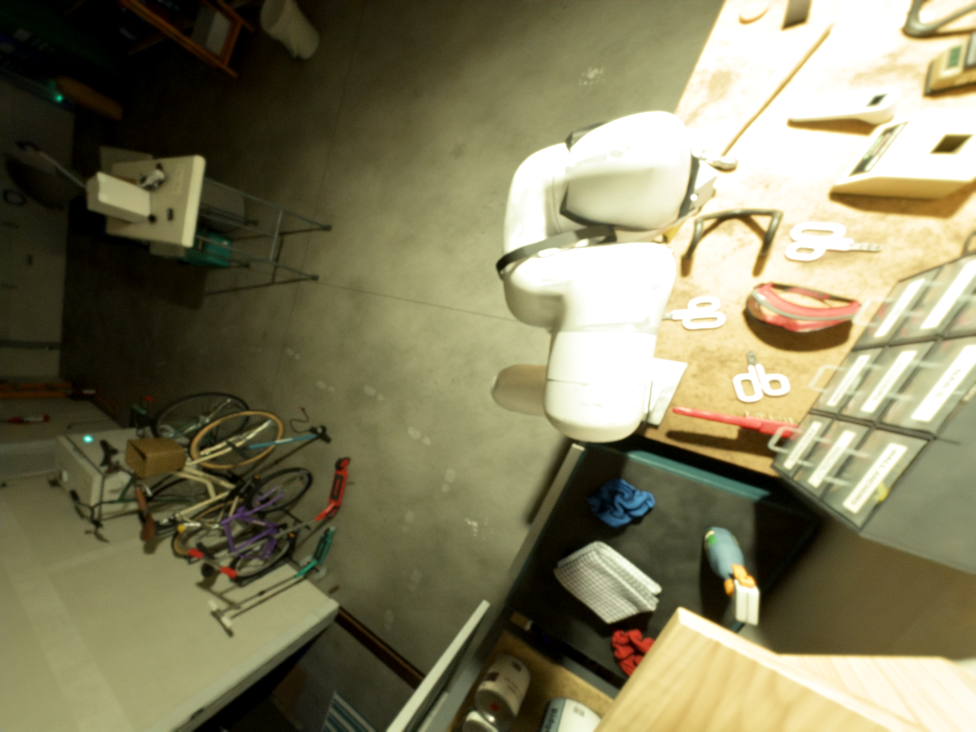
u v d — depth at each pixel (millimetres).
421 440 2180
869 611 456
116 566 2562
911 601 413
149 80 3732
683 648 259
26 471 3346
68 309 5491
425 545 2208
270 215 2817
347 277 2425
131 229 2095
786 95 611
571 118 1642
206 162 3253
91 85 4219
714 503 666
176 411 3826
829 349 601
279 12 2269
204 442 2886
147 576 2538
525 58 1735
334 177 2436
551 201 232
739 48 639
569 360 239
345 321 2457
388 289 2248
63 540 2682
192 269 3488
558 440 1753
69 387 5420
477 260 1923
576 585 736
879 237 566
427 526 2192
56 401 4982
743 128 631
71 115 4866
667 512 706
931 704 263
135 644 2072
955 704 269
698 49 1392
